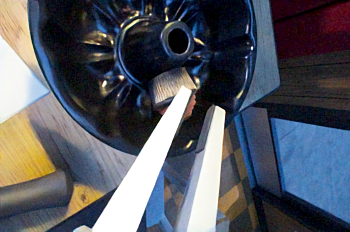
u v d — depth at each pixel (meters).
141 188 0.068
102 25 0.220
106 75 0.231
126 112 0.242
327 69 0.750
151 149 0.078
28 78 0.195
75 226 0.721
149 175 0.072
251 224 1.710
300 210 1.305
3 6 0.179
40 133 0.208
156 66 0.202
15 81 0.191
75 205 0.237
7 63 0.186
